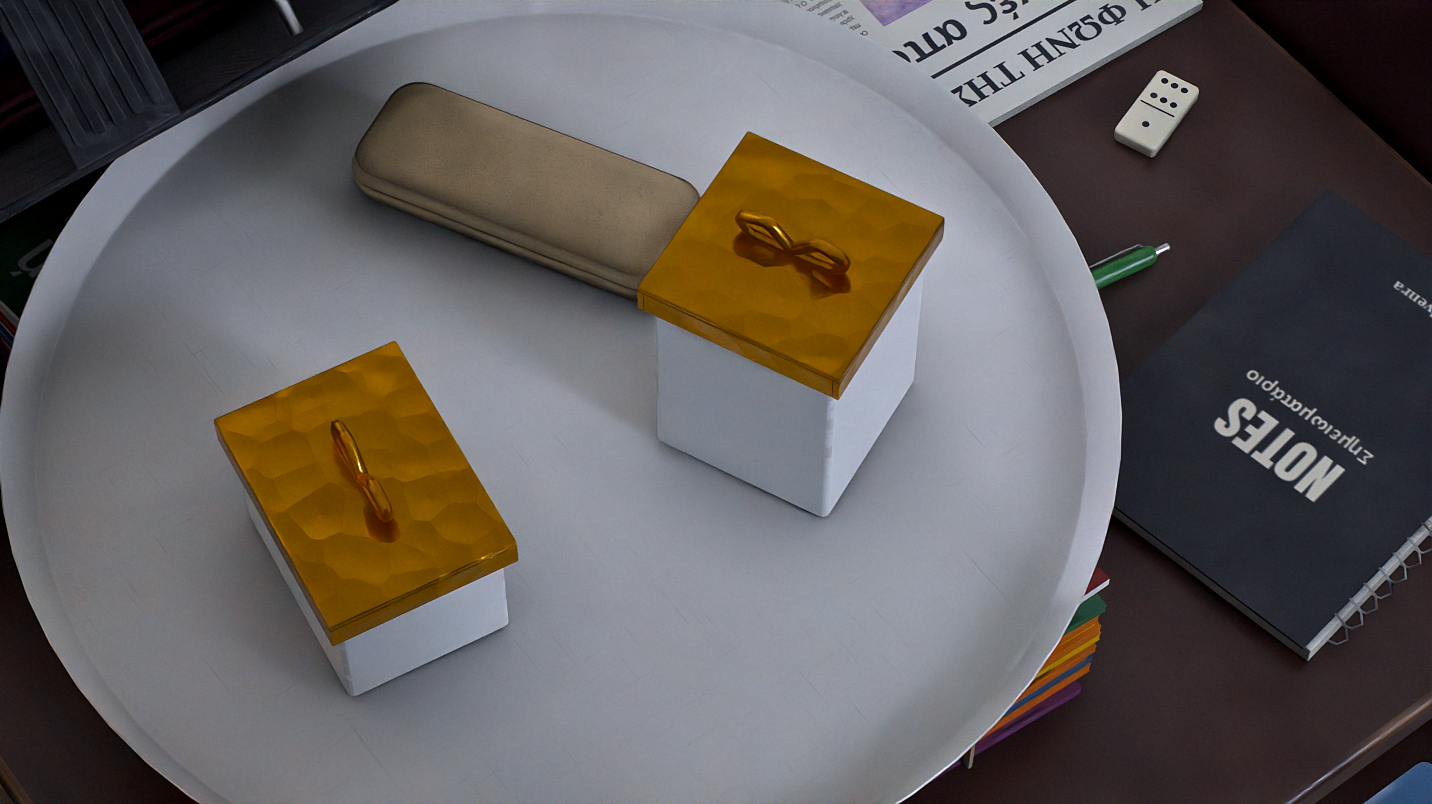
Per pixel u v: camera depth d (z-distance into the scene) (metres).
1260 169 1.615
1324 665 1.459
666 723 1.351
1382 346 1.541
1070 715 1.444
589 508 1.409
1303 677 1.455
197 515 1.407
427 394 1.355
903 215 1.348
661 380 1.384
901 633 1.375
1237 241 1.590
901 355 1.401
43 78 1.371
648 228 1.442
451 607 1.338
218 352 1.454
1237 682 1.454
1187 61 1.653
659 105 1.534
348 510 1.323
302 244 1.488
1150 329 1.561
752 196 1.353
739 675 1.364
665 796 1.332
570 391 1.443
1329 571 1.472
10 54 1.588
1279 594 1.465
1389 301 1.556
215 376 1.447
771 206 1.351
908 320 1.386
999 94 1.633
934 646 1.372
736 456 1.401
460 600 1.337
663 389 1.389
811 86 1.540
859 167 1.513
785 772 1.339
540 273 1.479
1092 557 1.378
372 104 1.533
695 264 1.334
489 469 1.420
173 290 1.473
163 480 1.417
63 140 1.379
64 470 1.419
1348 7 1.640
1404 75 1.630
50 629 1.357
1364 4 1.627
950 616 1.380
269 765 1.340
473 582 1.331
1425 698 1.450
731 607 1.382
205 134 1.522
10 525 1.383
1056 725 1.442
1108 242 1.589
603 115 1.530
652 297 1.328
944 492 1.414
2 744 1.435
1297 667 1.458
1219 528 1.485
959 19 1.660
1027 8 1.665
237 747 1.344
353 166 1.478
